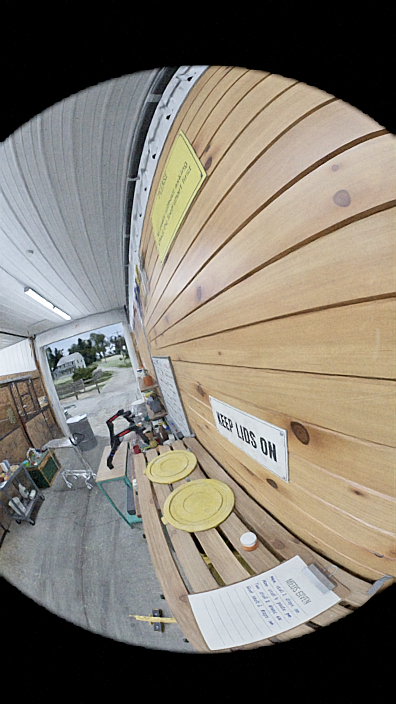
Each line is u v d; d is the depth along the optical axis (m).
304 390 0.249
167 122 0.245
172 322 0.826
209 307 0.459
